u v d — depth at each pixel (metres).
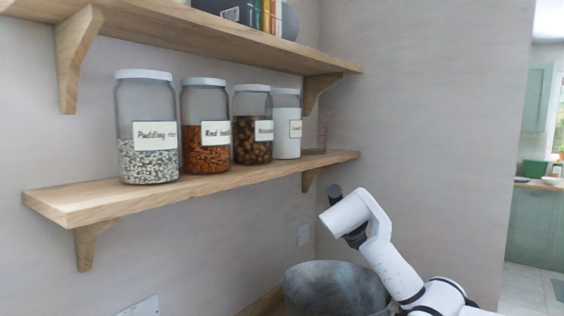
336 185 0.697
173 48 0.693
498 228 0.932
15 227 0.513
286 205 1.149
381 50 1.079
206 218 0.844
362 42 1.117
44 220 0.545
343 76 1.056
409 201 1.084
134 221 0.679
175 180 0.575
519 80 0.859
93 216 0.415
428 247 1.064
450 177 0.995
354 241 0.815
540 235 3.179
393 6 1.037
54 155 0.547
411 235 1.095
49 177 0.545
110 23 0.512
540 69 3.209
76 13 0.456
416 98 1.028
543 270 3.215
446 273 1.038
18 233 0.517
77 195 0.475
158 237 0.731
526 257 3.315
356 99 1.158
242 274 0.987
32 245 0.534
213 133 0.633
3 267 0.506
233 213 0.927
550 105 3.422
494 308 0.965
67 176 0.567
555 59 3.352
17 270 0.521
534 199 3.173
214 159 0.646
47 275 0.557
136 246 0.688
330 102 1.226
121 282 0.669
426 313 0.574
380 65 1.088
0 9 0.456
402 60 1.041
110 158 0.625
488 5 0.881
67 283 0.584
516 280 3.020
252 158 0.763
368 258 0.665
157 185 0.545
